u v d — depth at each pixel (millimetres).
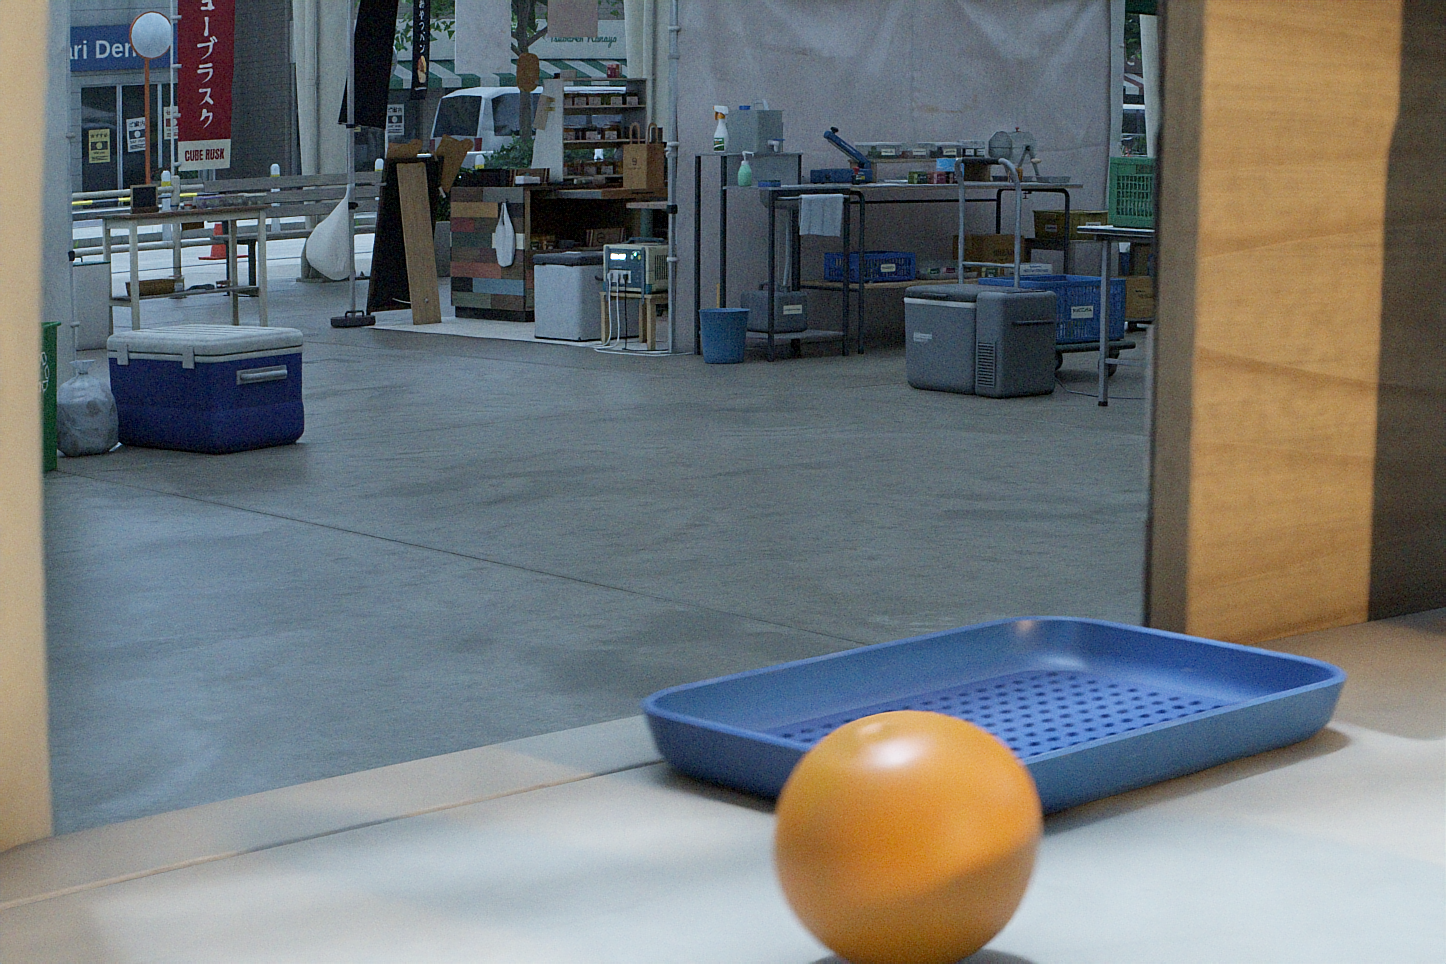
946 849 463
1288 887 556
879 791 462
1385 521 850
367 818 591
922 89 12385
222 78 16458
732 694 663
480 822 589
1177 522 783
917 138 12439
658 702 640
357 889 537
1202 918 533
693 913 527
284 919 516
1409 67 803
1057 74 13032
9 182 508
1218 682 717
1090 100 13270
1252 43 746
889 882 463
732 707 663
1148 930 524
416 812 598
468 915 521
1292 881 560
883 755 466
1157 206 760
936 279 12084
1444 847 590
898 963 478
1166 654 730
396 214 13601
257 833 577
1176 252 759
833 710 685
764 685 671
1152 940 518
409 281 13550
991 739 482
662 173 13653
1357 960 509
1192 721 629
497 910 525
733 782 615
